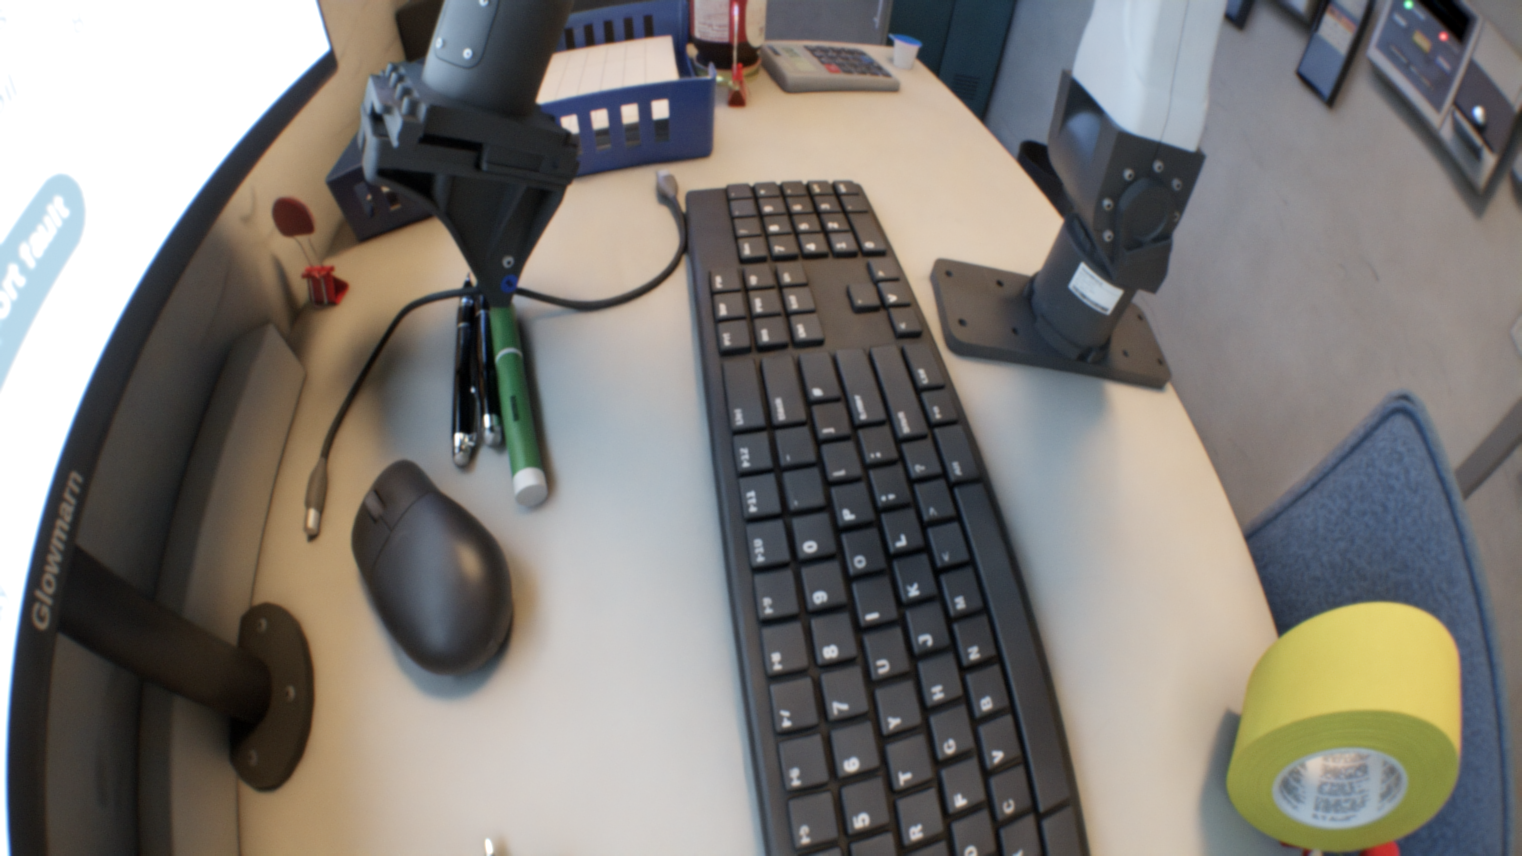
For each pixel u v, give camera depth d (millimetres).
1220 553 216
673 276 299
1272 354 796
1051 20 1316
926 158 398
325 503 209
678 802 162
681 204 338
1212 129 832
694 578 207
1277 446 804
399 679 172
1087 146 190
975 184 383
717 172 362
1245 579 206
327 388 248
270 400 210
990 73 1709
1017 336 276
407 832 139
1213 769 153
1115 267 210
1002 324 280
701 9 393
